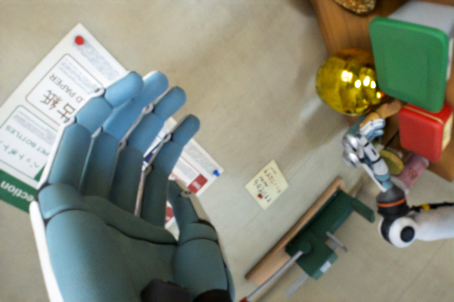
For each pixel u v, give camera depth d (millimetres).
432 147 490
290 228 973
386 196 514
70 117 117
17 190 398
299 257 940
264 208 811
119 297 63
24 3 295
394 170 623
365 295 956
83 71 378
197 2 422
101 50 378
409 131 516
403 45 336
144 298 75
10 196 395
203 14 438
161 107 166
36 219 82
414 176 626
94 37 365
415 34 306
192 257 112
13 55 316
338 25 533
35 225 81
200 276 102
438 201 984
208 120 550
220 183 657
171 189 180
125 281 70
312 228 982
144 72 433
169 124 504
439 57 302
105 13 358
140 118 166
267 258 958
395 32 330
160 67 444
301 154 786
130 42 398
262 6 489
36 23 314
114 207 111
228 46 494
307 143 777
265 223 859
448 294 806
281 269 926
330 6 505
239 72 535
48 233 75
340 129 843
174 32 427
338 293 1011
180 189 178
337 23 531
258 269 952
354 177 1081
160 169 170
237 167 663
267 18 508
